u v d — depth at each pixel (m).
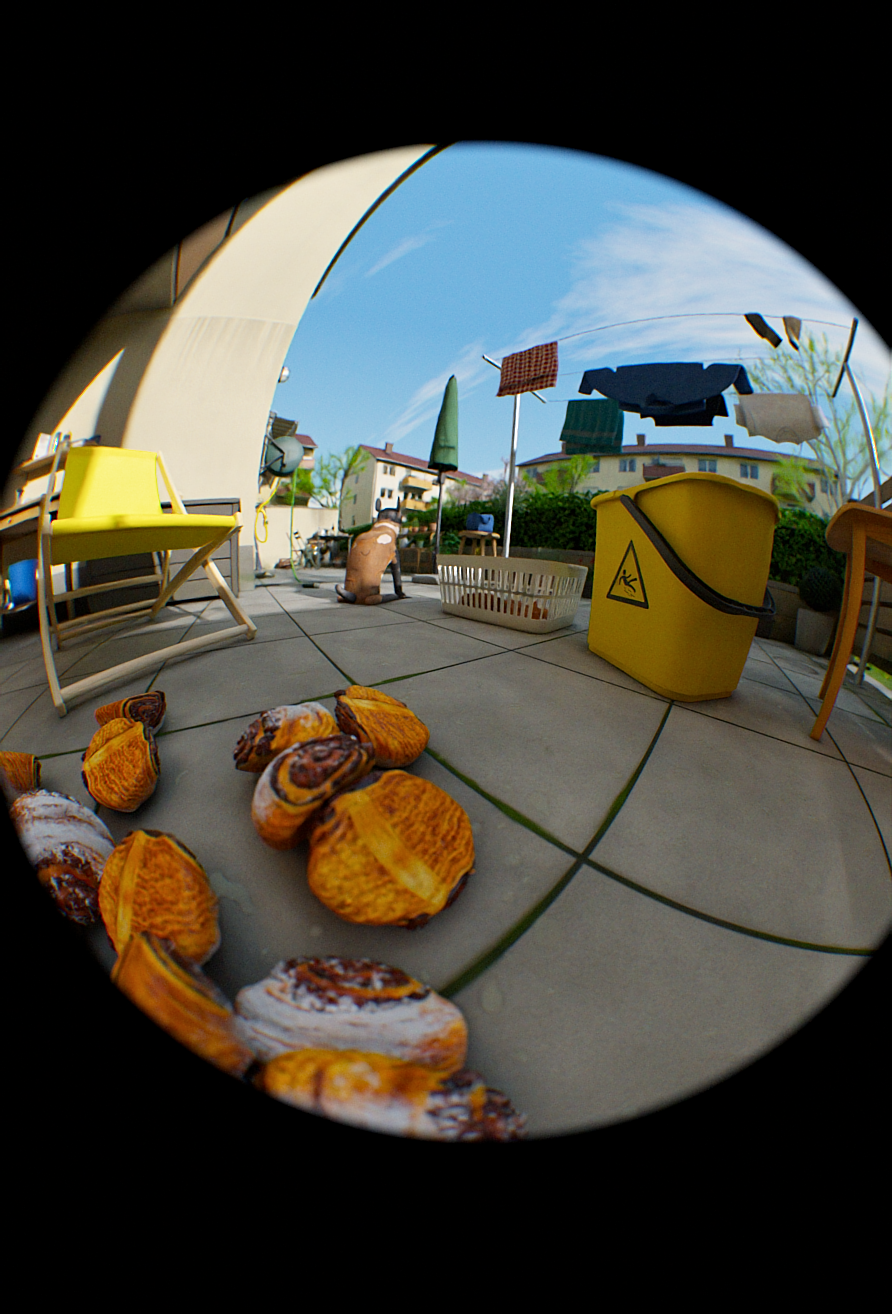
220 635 0.524
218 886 0.097
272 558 6.609
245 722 0.296
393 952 0.099
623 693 0.500
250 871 0.122
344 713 0.239
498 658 0.654
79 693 0.156
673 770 0.278
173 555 0.964
